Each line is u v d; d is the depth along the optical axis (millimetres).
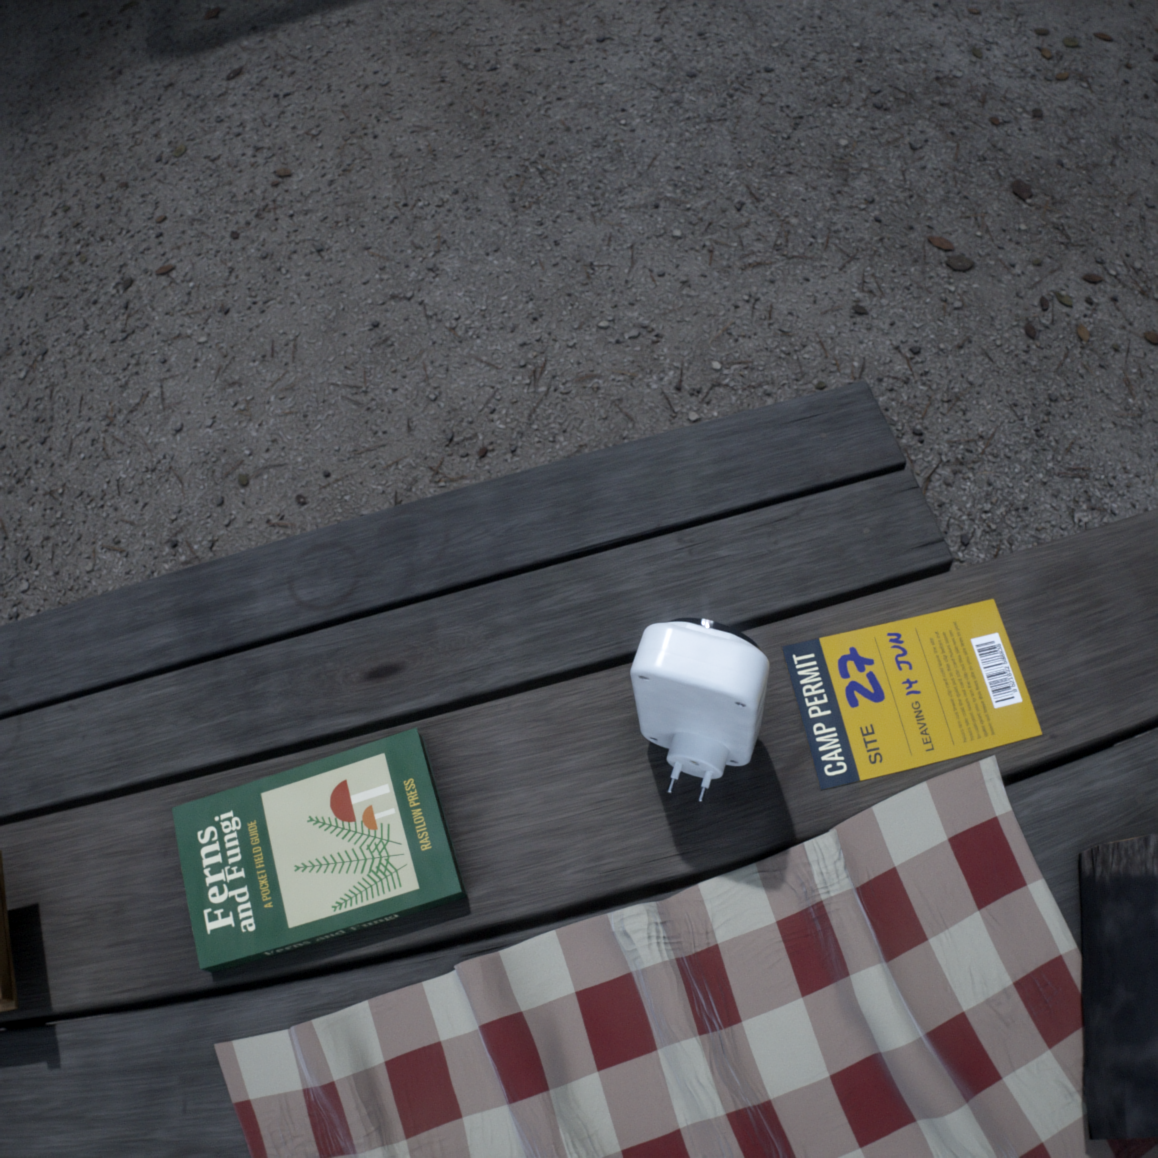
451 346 1799
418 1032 569
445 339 1809
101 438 1819
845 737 621
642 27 2214
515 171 2006
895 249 1785
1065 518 1491
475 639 1032
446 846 605
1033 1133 493
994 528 1494
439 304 1852
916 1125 504
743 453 1095
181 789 661
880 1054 520
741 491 1073
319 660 1044
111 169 2243
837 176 1893
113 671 1070
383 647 1041
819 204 1861
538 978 575
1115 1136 457
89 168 2265
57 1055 581
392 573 1081
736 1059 538
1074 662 622
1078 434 1557
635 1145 525
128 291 2006
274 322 1891
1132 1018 480
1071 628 633
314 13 2453
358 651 1043
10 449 1846
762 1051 541
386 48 2306
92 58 2562
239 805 633
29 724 1052
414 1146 536
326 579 1088
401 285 1889
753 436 1103
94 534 1715
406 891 595
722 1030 546
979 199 1827
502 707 661
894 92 2007
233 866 614
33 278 2090
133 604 1107
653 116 2041
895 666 638
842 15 2167
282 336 1870
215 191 2122
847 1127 513
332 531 1116
